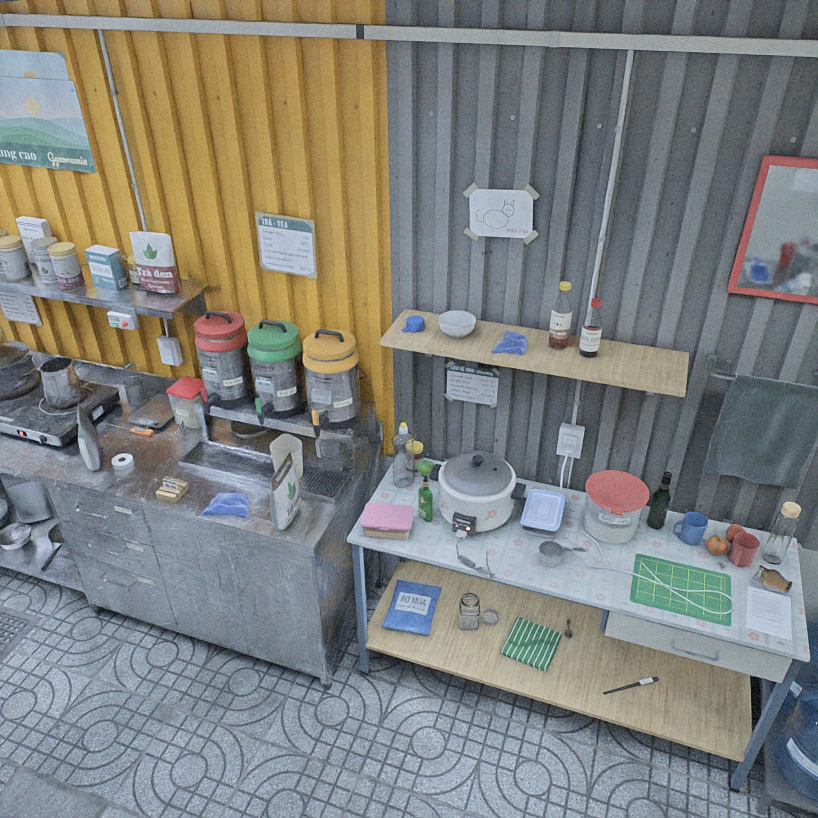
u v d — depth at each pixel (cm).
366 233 245.9
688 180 203.9
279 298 273.8
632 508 238.1
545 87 203.5
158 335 306.7
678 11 181.2
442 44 204.5
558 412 261.3
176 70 239.4
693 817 251.4
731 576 236.3
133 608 308.1
